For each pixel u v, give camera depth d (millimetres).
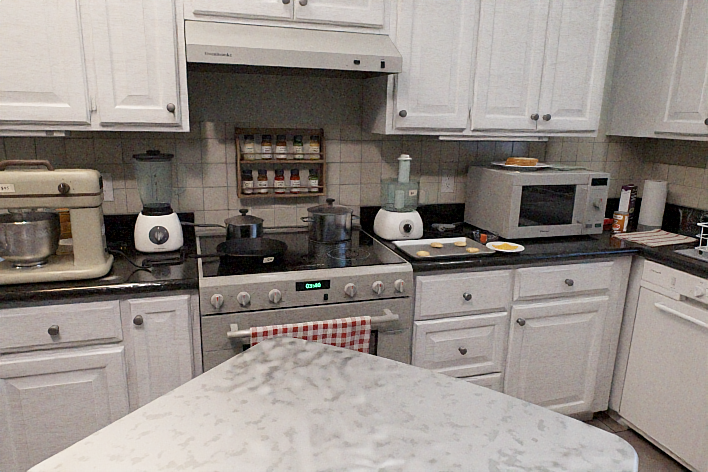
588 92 2321
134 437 764
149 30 1725
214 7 1765
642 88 2552
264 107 2211
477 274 2009
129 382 1702
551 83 2243
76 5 1646
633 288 2292
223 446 749
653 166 2857
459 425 814
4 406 1580
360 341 1808
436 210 2563
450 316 2021
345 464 717
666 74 2395
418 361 2014
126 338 1664
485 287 2027
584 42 2245
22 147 1967
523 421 829
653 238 2362
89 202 1605
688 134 2314
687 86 2299
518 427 813
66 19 1643
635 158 2895
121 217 2120
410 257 1967
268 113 2222
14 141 1954
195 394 883
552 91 2258
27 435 1623
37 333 1558
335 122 2322
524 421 829
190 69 2080
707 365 1957
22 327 1541
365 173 2419
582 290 2186
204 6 1755
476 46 2116
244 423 805
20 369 1568
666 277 2103
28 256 1568
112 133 2050
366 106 2289
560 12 2174
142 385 1698
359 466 714
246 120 2201
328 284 1789
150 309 1645
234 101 2167
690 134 2304
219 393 888
